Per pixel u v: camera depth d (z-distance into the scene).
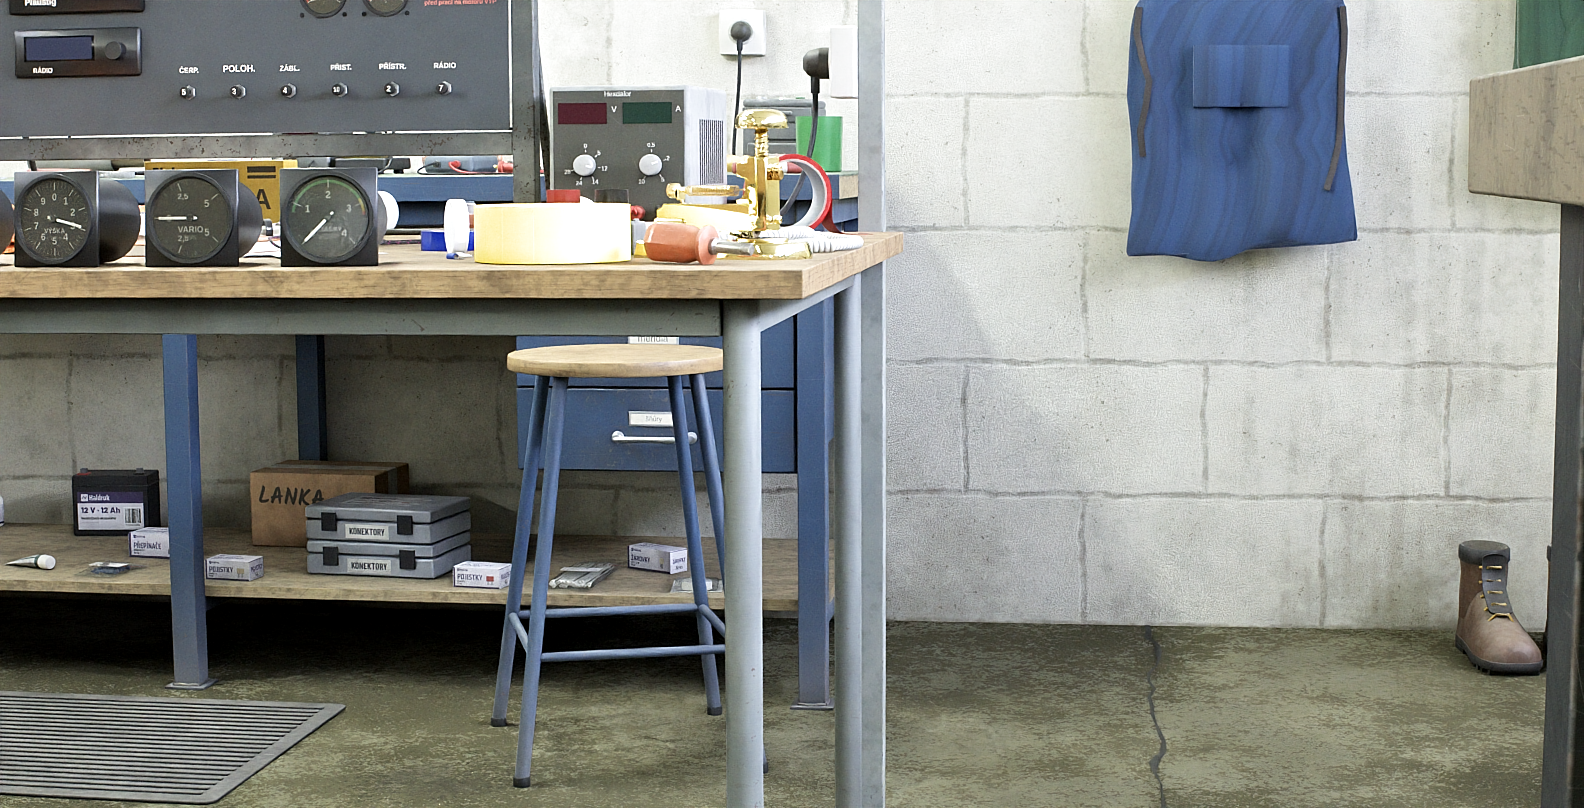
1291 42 4.198
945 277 4.431
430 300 1.991
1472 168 0.788
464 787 3.328
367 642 4.324
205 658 3.971
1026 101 4.376
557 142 2.458
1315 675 4.008
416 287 1.940
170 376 3.891
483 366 4.572
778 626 4.463
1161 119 4.238
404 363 4.593
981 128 4.393
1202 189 4.249
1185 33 4.223
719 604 3.852
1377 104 4.289
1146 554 4.435
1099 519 4.440
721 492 3.402
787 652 4.230
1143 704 3.811
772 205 2.092
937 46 4.388
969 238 4.417
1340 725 3.655
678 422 3.631
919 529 4.489
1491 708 3.751
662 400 3.789
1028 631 4.402
